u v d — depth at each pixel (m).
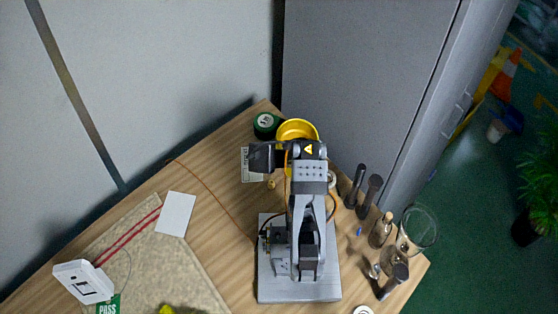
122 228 0.631
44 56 0.446
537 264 1.659
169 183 0.705
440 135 0.958
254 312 0.572
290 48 0.785
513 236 1.738
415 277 0.628
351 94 0.697
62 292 0.546
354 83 0.672
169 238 0.630
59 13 0.427
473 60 0.676
